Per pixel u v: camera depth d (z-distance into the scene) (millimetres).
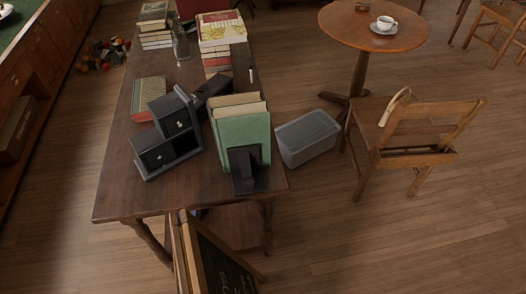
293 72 2591
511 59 2706
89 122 2235
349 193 1769
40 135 2145
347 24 1671
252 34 3055
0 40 1943
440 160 1333
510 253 1481
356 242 1564
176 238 741
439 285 1396
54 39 2435
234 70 1353
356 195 1672
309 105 2300
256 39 2984
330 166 1907
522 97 2327
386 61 2687
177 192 926
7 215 1697
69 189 1824
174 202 902
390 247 1538
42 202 1761
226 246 1037
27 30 2039
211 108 822
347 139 1819
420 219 1638
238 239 1413
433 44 2886
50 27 2391
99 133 2152
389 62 2676
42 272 1473
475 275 1417
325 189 1793
